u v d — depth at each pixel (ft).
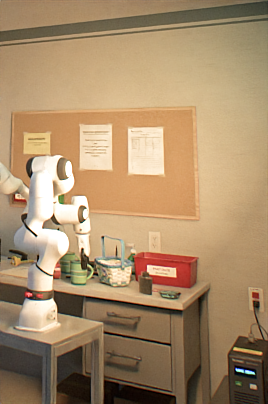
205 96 10.597
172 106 10.877
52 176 8.247
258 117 10.058
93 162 11.420
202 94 10.632
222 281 9.847
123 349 8.572
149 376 8.310
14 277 9.699
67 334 7.305
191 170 10.421
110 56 11.733
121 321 8.666
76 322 7.910
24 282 9.505
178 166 10.555
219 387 8.835
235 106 10.291
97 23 12.030
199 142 10.493
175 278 9.374
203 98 10.609
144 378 8.340
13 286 11.855
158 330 8.369
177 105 10.832
